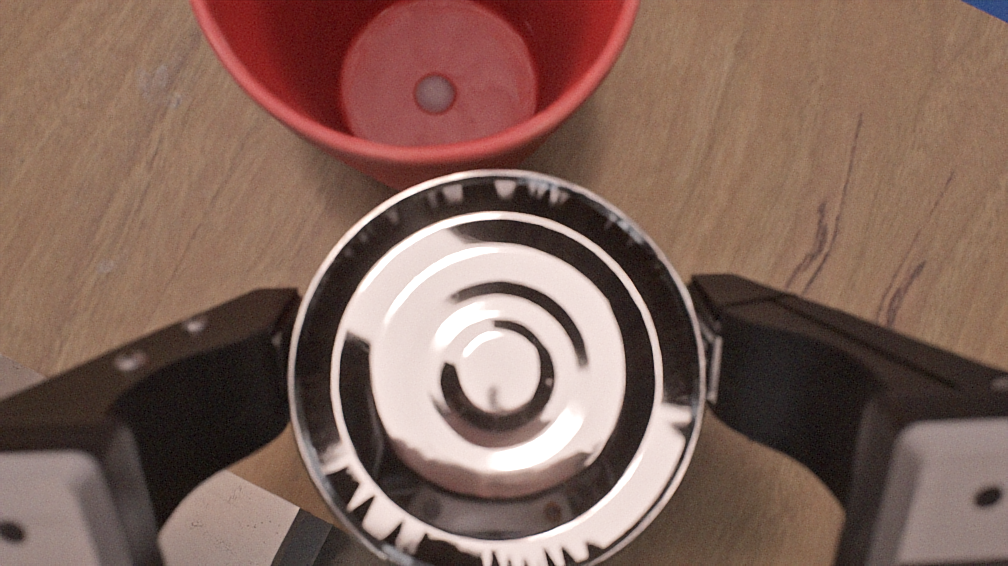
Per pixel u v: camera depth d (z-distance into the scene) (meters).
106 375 0.098
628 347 0.126
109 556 0.064
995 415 0.064
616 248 0.128
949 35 0.260
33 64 0.245
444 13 0.245
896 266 0.247
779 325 0.108
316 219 0.242
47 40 0.247
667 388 0.126
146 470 0.098
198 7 0.150
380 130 0.239
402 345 0.125
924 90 0.256
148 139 0.243
